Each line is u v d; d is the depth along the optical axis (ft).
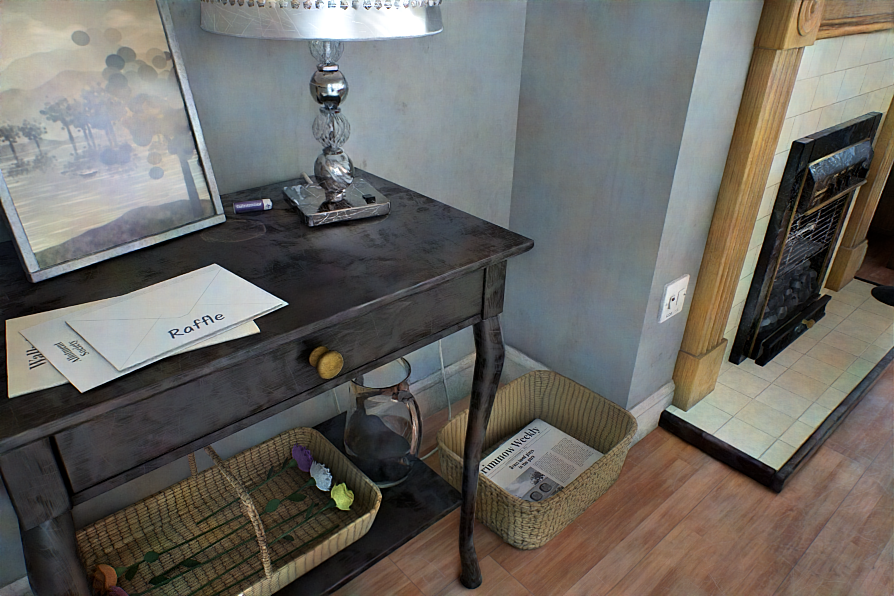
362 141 3.605
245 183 3.220
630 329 4.235
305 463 3.362
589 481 3.918
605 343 4.436
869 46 4.915
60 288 2.152
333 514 3.184
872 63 5.112
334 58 3.290
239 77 2.995
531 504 3.581
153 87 2.395
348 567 2.935
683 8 3.327
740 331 5.318
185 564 2.850
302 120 3.301
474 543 3.892
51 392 1.652
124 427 1.771
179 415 1.876
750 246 4.819
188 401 1.879
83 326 1.902
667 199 3.736
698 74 3.409
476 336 2.810
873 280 7.285
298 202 2.755
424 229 2.691
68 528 1.775
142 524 3.037
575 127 4.067
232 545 3.004
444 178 4.152
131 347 1.809
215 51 2.876
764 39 3.643
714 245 4.280
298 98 3.239
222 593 2.779
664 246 3.919
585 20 3.778
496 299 2.713
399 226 2.714
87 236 2.282
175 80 2.457
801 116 4.519
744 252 4.460
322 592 2.818
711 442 4.583
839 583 3.704
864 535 4.020
